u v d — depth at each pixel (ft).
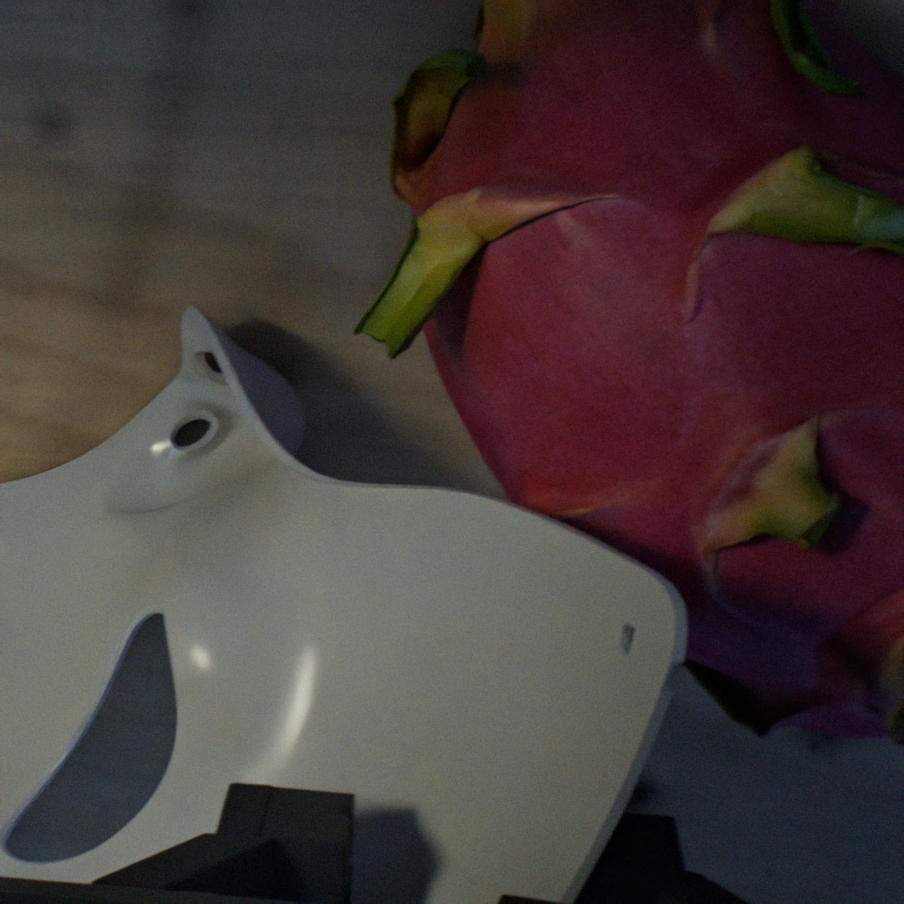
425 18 1.038
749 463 0.771
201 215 1.082
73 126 1.092
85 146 1.092
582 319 0.811
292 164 1.066
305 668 0.913
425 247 0.855
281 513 0.960
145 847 0.941
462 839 0.804
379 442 1.076
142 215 1.090
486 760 0.808
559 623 0.778
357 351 1.072
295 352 1.080
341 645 0.906
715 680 0.868
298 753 0.908
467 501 0.848
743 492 0.775
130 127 1.085
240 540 0.964
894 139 0.806
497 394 0.855
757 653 0.807
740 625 0.801
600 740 0.728
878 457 0.756
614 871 0.759
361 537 0.905
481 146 0.876
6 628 1.079
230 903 0.670
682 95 0.819
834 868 1.050
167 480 1.082
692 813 1.064
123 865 0.942
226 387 1.085
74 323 1.108
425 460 1.072
